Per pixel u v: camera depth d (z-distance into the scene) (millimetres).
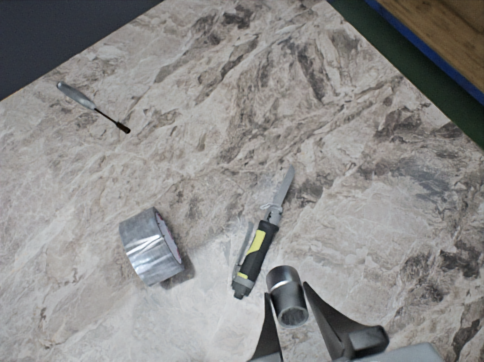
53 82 788
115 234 682
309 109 729
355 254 643
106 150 733
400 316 610
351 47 763
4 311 656
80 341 633
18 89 784
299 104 734
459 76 1365
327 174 688
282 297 326
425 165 681
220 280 646
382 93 728
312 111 727
